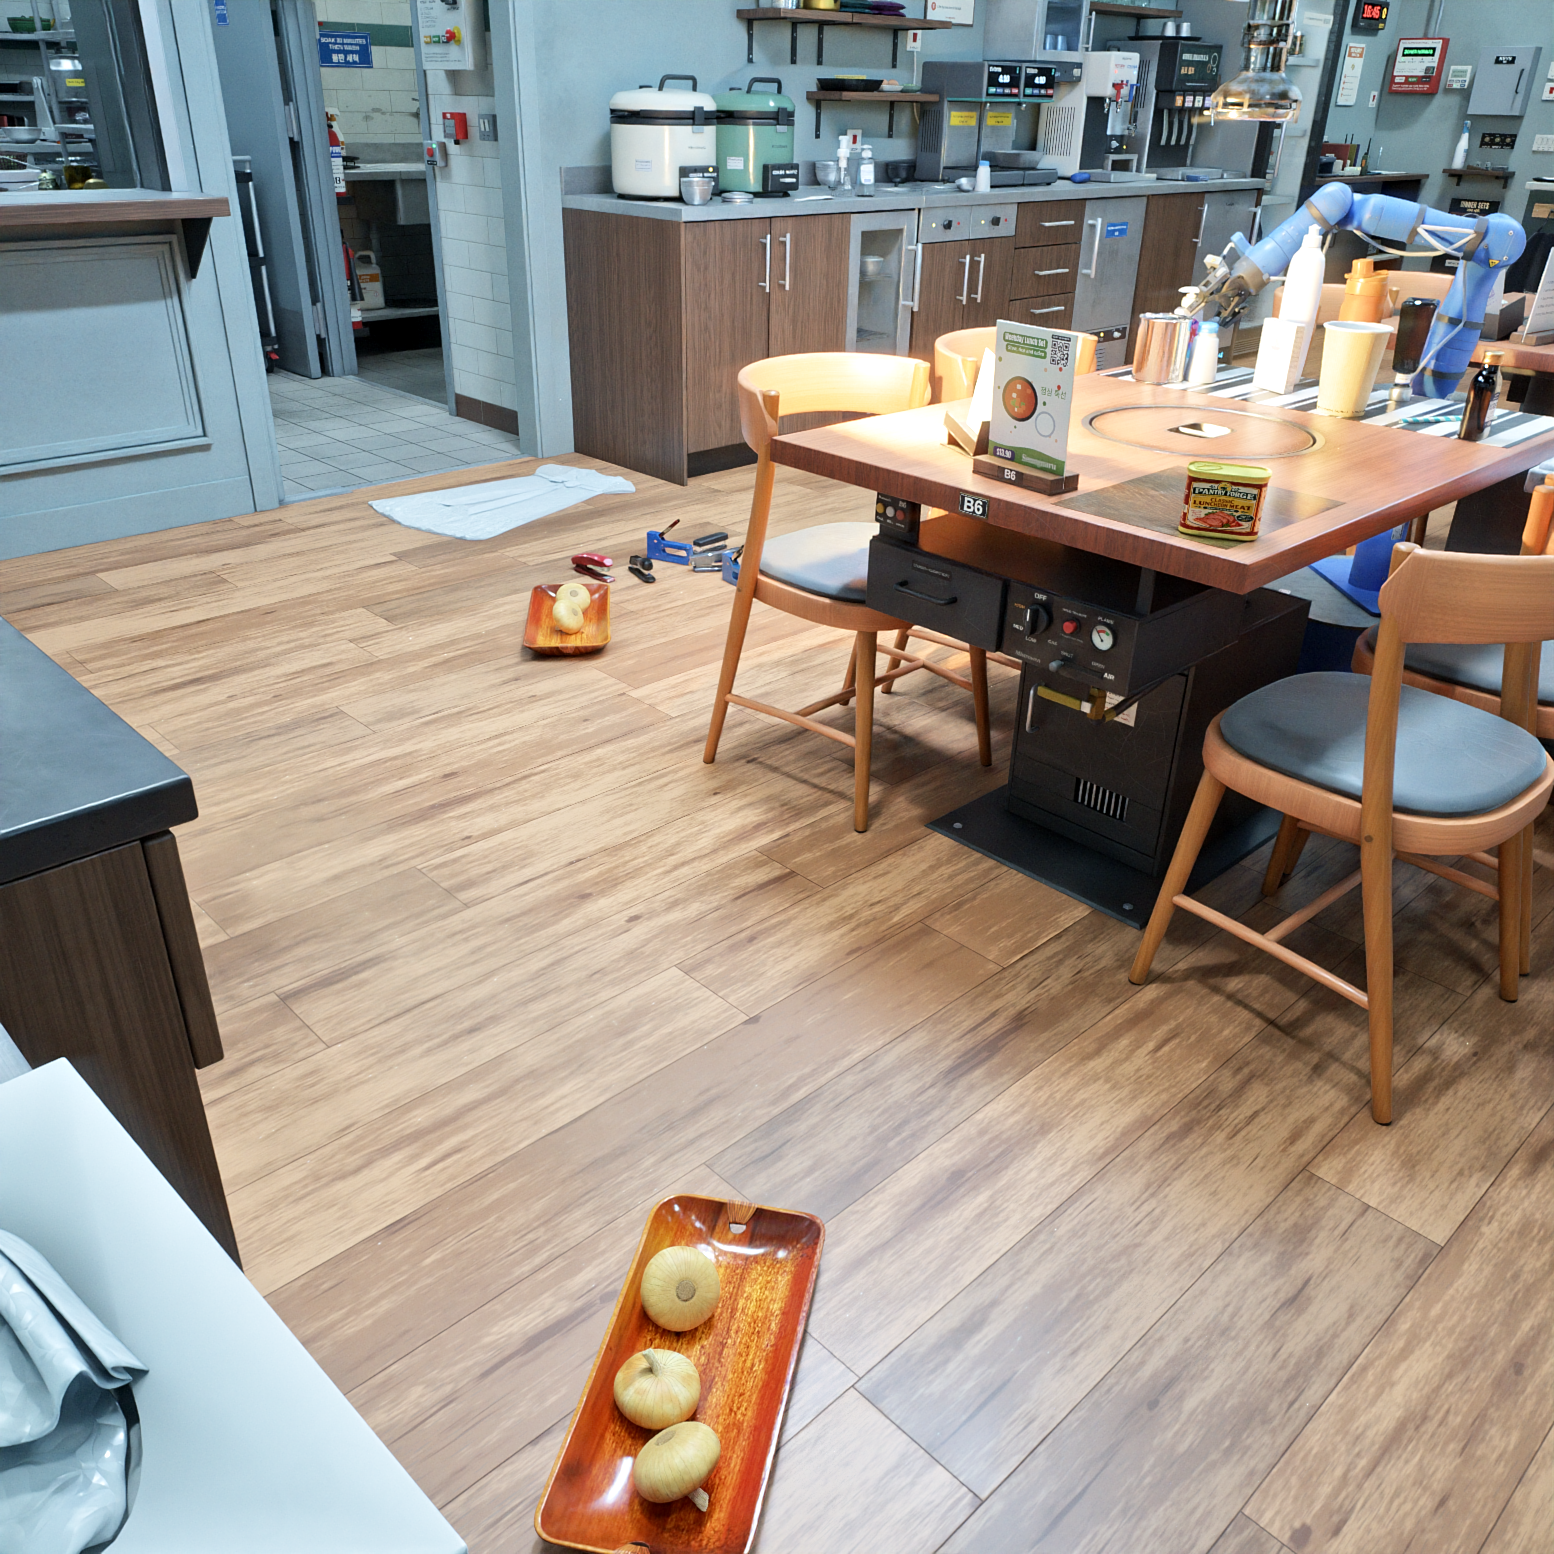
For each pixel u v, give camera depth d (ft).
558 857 7.773
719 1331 4.787
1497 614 4.980
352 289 20.136
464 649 10.607
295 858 7.703
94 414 12.462
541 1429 4.459
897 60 17.850
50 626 10.870
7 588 11.654
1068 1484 4.320
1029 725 7.867
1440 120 26.763
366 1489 0.993
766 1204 5.382
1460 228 8.073
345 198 19.738
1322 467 6.593
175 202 11.471
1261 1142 5.761
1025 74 17.686
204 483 13.368
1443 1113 5.950
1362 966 6.954
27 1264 1.103
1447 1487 4.337
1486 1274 5.133
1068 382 5.841
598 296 15.120
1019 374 6.051
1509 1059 6.297
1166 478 6.330
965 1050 6.276
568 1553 4.083
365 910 7.234
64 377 12.174
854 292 15.920
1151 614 5.942
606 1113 5.840
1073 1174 5.567
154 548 12.727
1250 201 21.396
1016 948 7.037
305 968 6.750
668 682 10.100
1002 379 6.142
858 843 7.989
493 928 7.105
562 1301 4.931
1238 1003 6.646
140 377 12.628
